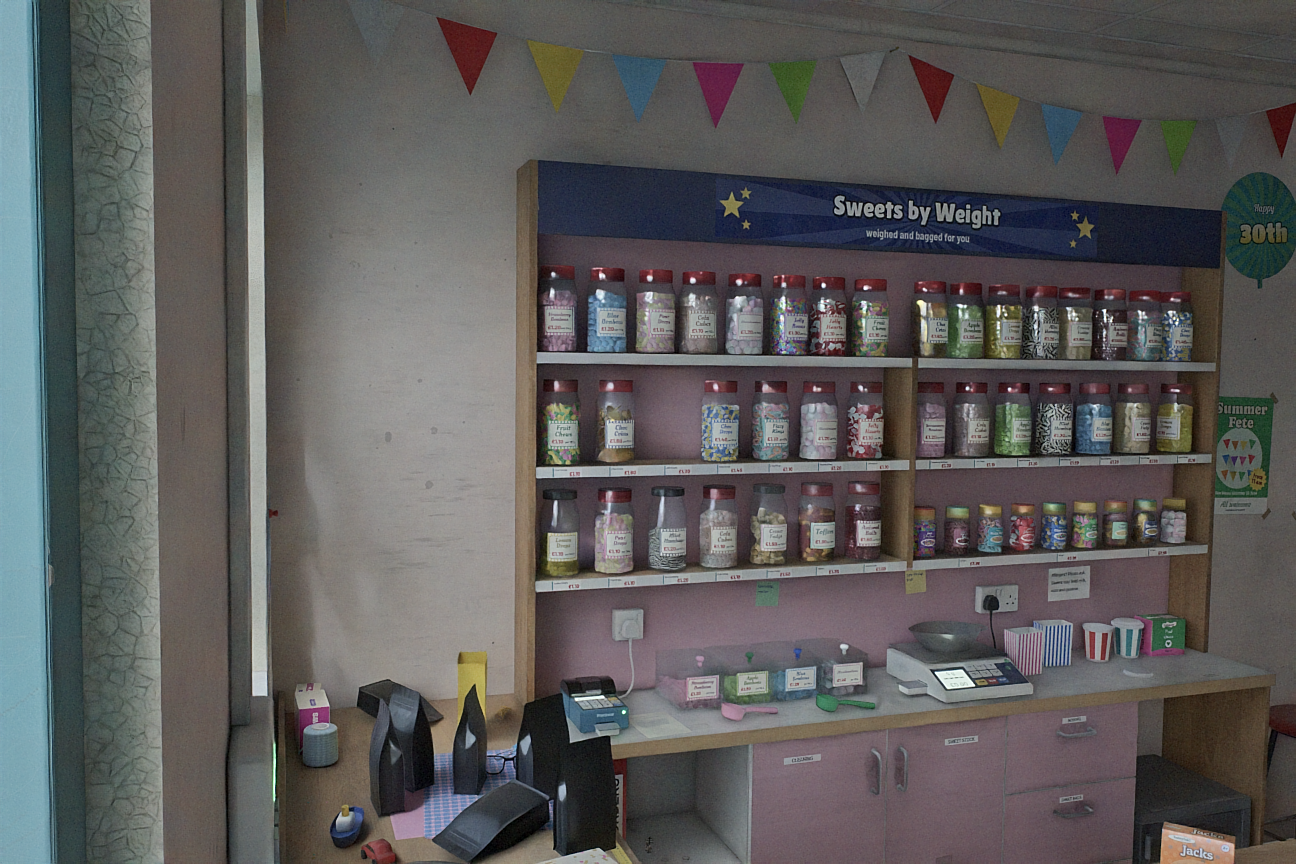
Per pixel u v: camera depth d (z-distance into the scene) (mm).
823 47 3224
